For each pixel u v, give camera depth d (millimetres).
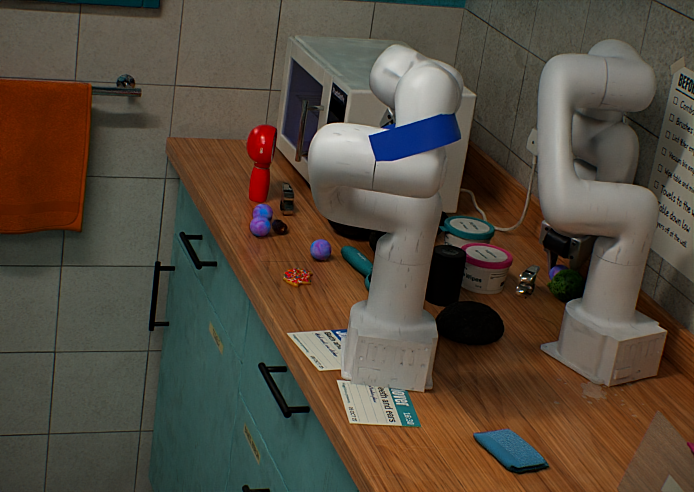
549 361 2203
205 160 2846
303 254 2464
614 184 2123
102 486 3256
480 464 1880
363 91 2563
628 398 2122
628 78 2160
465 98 2635
